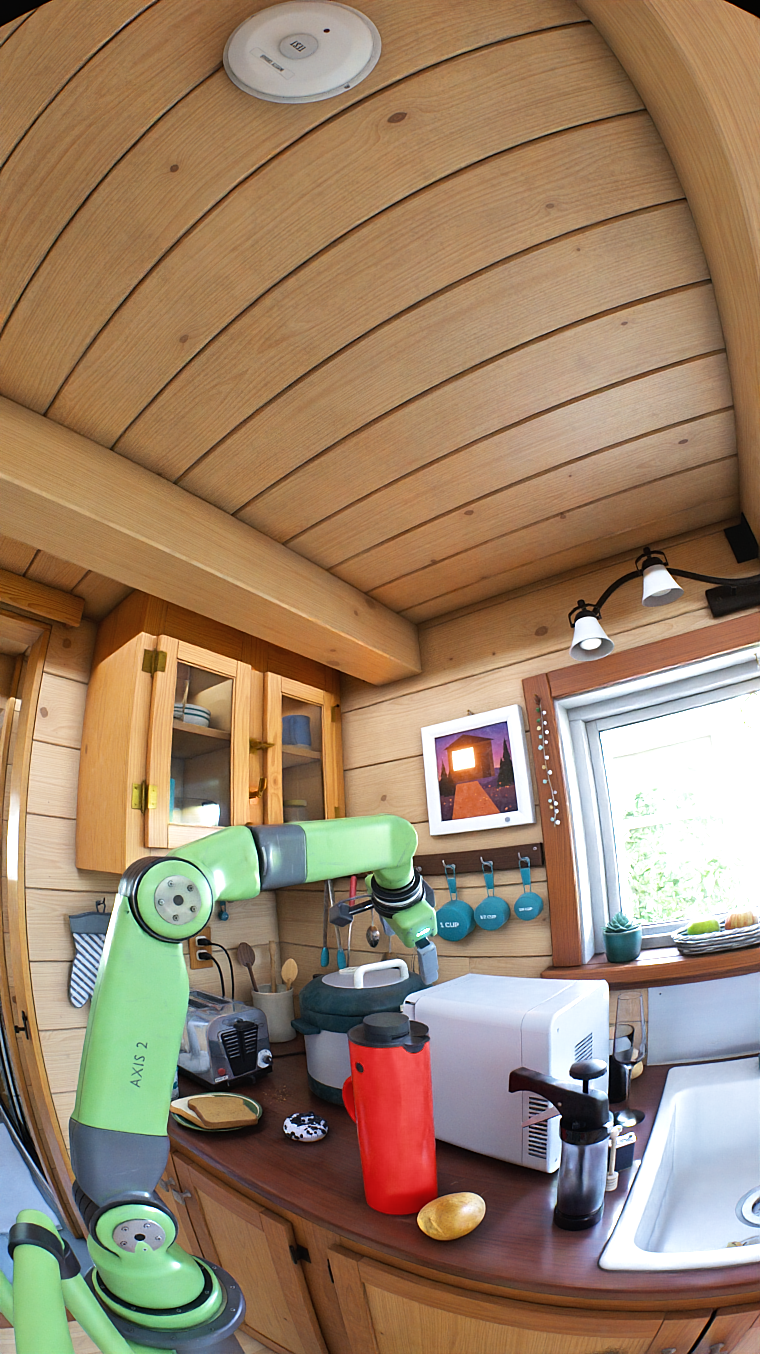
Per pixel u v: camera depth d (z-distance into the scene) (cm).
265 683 115.5
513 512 87.1
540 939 91.2
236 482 74.6
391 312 47.2
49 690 96.7
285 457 70.6
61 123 13.0
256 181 28.1
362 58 13.6
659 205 28.3
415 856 112.1
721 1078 51.8
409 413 63.9
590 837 98.8
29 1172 80.6
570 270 39.9
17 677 120.3
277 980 127.4
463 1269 24.7
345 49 12.3
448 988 69.6
